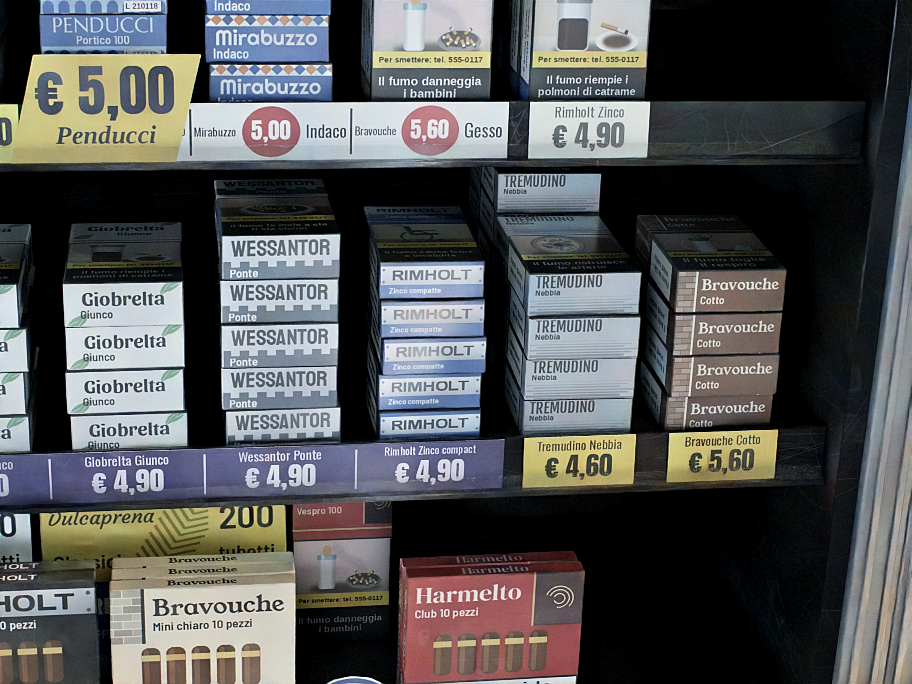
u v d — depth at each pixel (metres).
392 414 0.881
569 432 0.903
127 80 0.795
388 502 0.997
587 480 0.901
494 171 0.955
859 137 0.858
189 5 1.022
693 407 0.908
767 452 0.912
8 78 0.858
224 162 0.811
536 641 0.944
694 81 0.900
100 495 0.865
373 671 0.999
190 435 0.893
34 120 0.794
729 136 0.848
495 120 0.827
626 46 0.833
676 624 1.057
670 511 1.192
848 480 0.906
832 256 0.904
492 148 0.831
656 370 0.925
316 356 0.864
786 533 0.981
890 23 0.824
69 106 0.794
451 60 0.822
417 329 0.868
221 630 0.913
